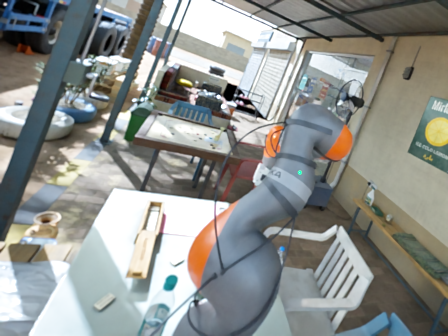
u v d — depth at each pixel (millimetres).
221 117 4926
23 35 5217
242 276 530
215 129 2926
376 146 3732
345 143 770
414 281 2625
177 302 827
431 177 2850
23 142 1296
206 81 6811
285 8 5060
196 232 1157
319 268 1632
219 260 528
